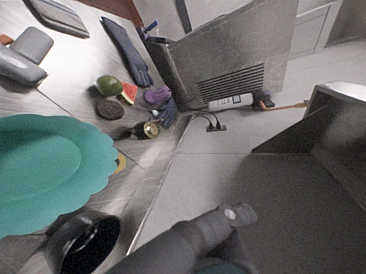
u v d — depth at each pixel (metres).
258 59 0.618
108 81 0.307
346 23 1.479
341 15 1.446
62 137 0.256
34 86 0.231
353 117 0.253
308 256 0.204
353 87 0.234
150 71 0.604
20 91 0.214
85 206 0.276
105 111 0.327
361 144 0.245
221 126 0.659
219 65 0.684
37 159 0.218
